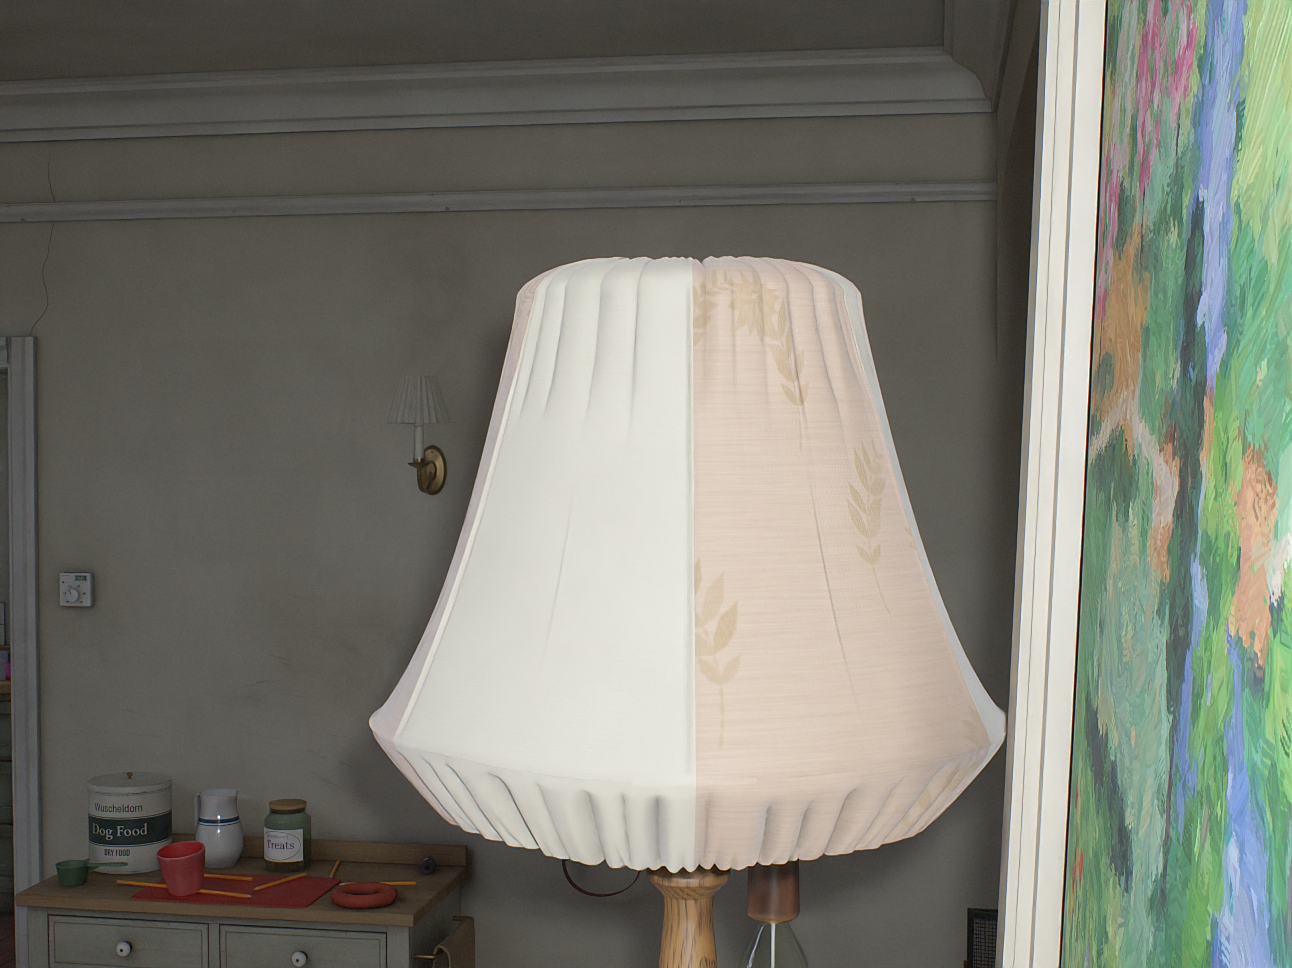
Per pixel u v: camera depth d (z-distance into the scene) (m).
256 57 4.098
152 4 3.582
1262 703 0.311
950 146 4.104
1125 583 0.543
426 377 4.166
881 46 3.990
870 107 4.118
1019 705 0.734
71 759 4.493
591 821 0.781
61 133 4.442
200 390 4.413
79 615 4.480
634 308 0.823
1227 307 0.370
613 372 0.819
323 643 4.377
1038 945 0.715
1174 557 0.435
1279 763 0.293
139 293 4.432
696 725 0.760
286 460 4.381
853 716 0.783
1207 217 0.404
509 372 0.869
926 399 4.128
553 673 0.789
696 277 0.821
